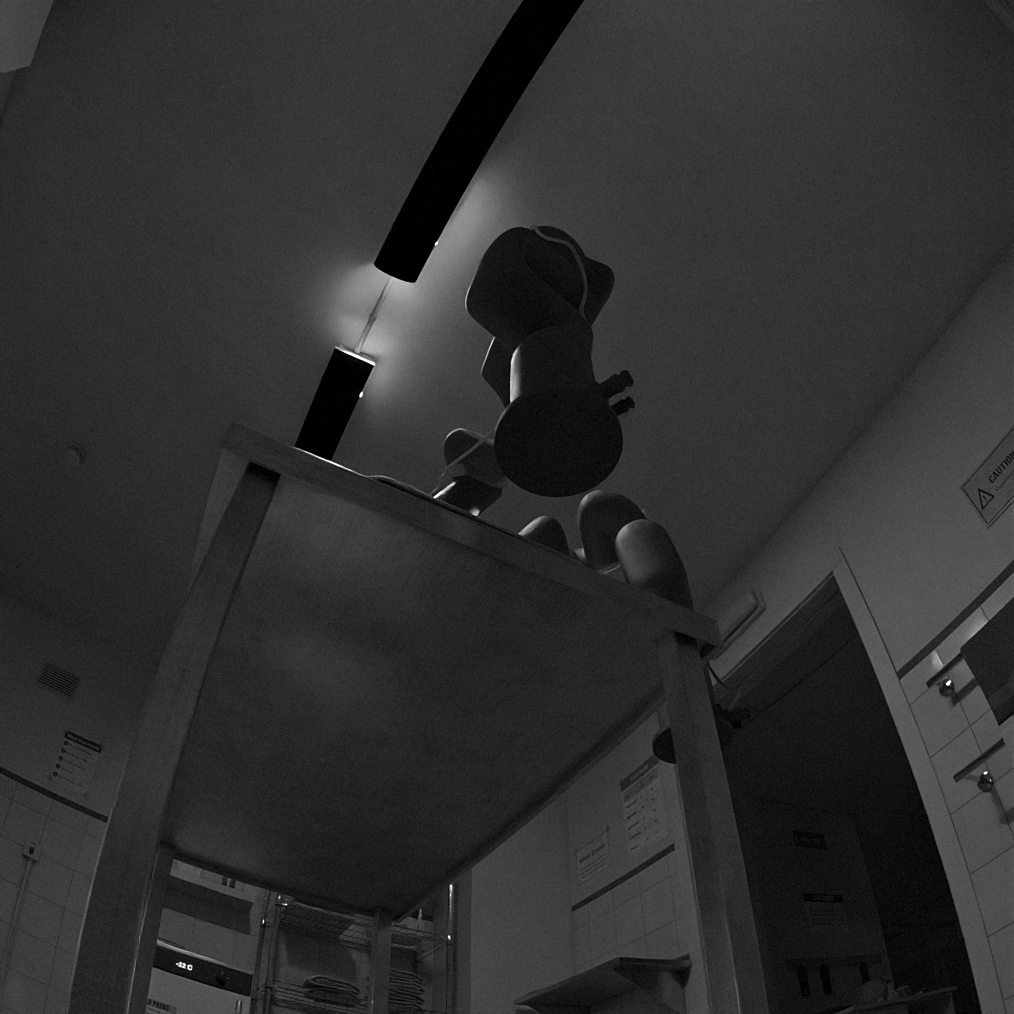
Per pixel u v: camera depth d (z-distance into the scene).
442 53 1.686
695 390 2.462
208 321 2.193
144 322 2.164
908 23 1.547
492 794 1.055
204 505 2.698
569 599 0.786
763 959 3.430
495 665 0.854
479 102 1.720
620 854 2.968
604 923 2.825
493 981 2.630
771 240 2.097
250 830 1.156
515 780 1.028
